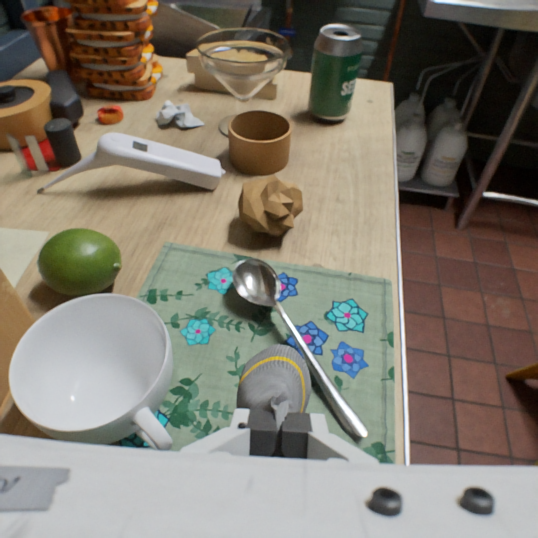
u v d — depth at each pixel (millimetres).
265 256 423
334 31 547
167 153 463
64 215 454
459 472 88
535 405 1254
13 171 507
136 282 393
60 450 90
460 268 1644
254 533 67
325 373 318
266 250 429
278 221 411
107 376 318
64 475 80
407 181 1845
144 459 89
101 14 555
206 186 486
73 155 506
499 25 1147
